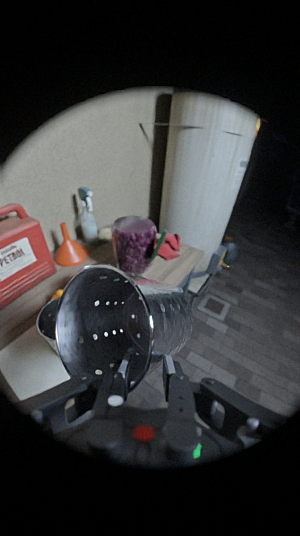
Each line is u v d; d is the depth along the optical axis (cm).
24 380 33.5
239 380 117.6
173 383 9.9
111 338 23.6
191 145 72.9
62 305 17.5
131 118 72.9
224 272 214.5
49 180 58.0
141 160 93.1
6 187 46.5
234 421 7.4
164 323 14.5
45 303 50.5
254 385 114.9
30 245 47.7
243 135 67.5
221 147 70.0
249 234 310.3
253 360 130.4
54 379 35.0
